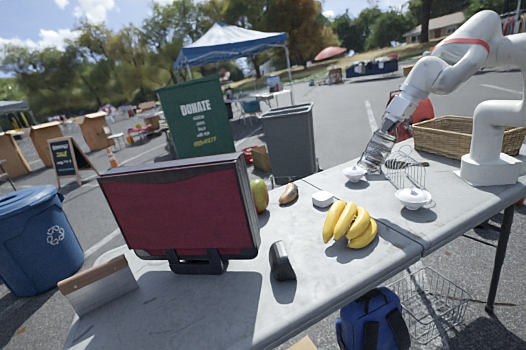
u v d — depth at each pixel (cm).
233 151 314.7
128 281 68.0
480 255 144.0
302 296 56.8
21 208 168.0
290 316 52.7
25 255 175.0
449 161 105.5
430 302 123.6
